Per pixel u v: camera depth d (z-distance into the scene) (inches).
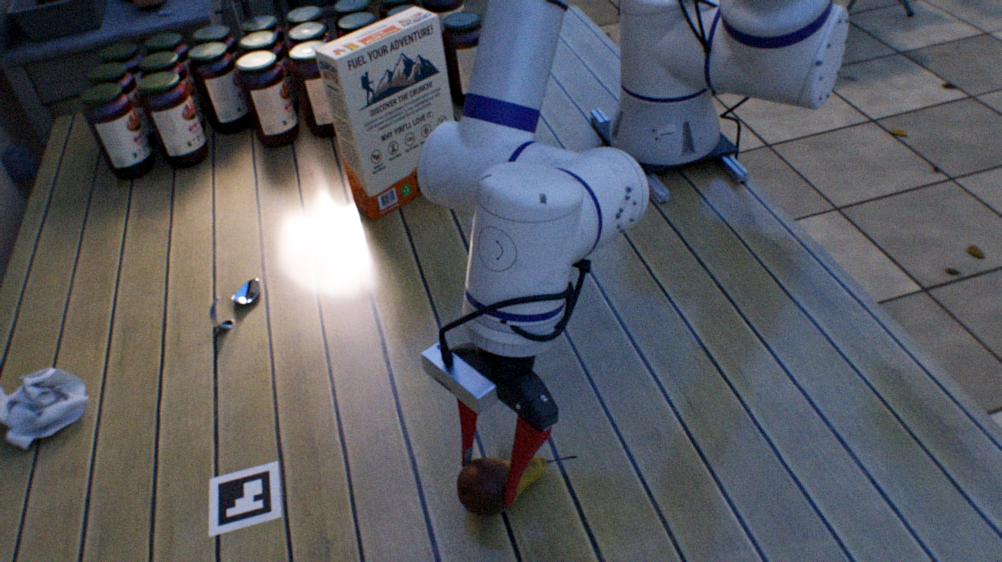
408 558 35.41
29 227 59.65
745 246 49.38
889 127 108.84
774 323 44.10
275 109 62.55
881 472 36.22
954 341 78.31
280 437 41.50
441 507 37.27
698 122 54.38
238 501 38.67
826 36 45.32
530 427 32.20
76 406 43.77
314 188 59.58
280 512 37.94
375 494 38.19
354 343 46.35
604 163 32.76
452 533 36.15
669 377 41.91
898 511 34.64
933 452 36.72
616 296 47.11
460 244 52.50
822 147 106.75
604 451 38.74
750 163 105.53
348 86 49.19
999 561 32.42
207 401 44.00
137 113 64.59
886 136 107.28
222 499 38.85
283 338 47.30
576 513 36.28
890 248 89.87
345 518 37.33
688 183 55.13
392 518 37.08
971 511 34.26
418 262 51.50
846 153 105.12
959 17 132.35
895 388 39.79
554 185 28.72
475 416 35.75
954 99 112.80
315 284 50.87
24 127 82.02
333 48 49.00
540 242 28.32
